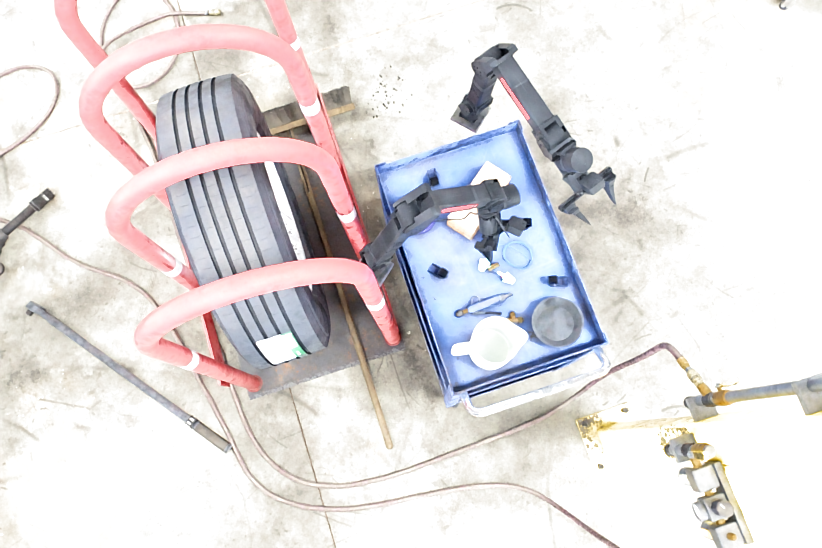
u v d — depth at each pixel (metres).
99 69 1.658
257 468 2.774
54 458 2.806
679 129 3.045
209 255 1.982
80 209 3.043
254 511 2.737
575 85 3.107
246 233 1.981
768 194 2.967
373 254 1.935
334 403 2.822
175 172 1.556
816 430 1.201
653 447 2.114
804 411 1.258
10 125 3.144
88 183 3.070
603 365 1.926
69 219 3.034
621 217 2.963
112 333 2.915
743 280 2.887
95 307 2.942
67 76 3.191
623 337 2.848
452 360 2.026
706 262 2.908
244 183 1.979
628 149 3.031
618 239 2.942
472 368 2.019
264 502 2.744
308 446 2.787
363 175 3.040
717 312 2.860
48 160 3.100
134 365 2.881
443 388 2.691
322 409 2.818
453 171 2.157
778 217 2.943
